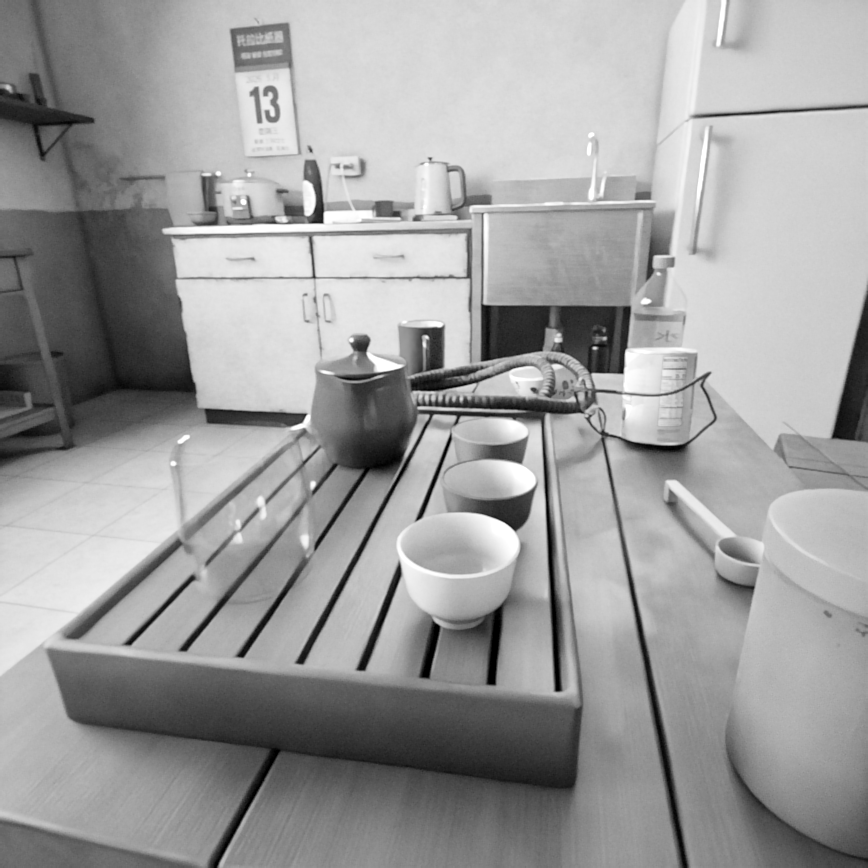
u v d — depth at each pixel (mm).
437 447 520
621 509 493
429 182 2127
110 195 2699
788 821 229
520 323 2486
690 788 247
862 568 191
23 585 1339
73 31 2474
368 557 346
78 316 2788
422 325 954
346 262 2053
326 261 2068
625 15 2031
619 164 2195
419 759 254
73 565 1417
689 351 611
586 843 225
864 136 1500
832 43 1449
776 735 226
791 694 217
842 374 1707
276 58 2327
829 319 1664
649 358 600
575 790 247
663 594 377
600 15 2047
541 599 303
